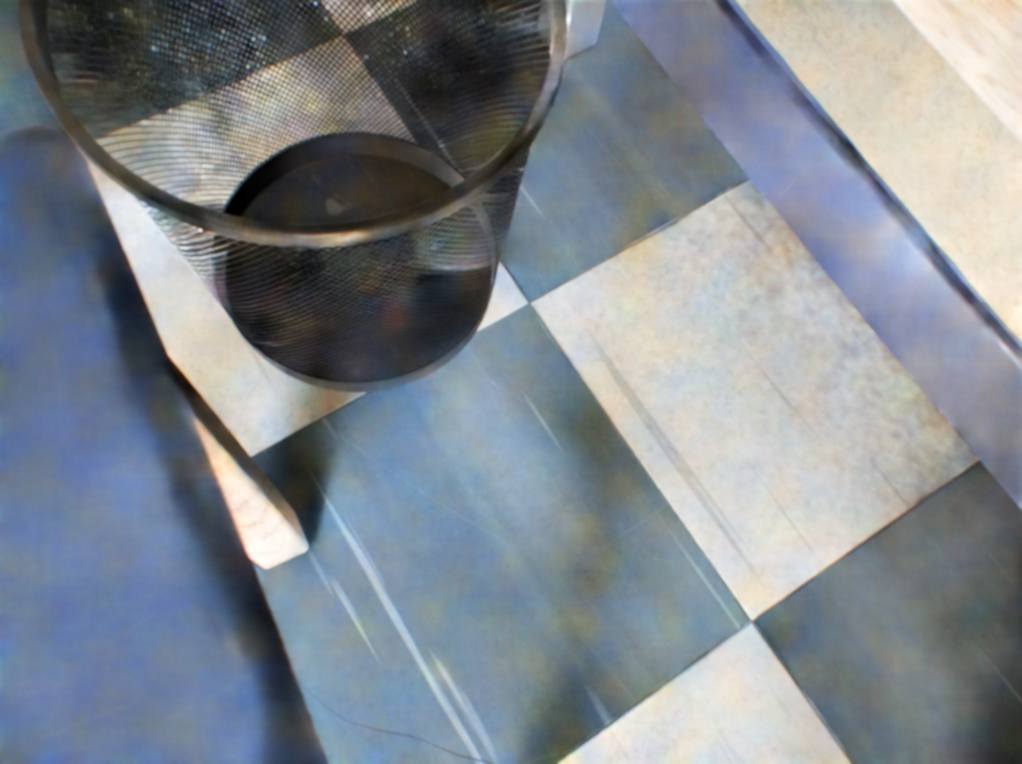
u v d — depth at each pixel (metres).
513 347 0.713
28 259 0.223
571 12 0.746
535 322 0.723
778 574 0.673
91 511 0.204
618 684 0.636
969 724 0.651
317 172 0.744
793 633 0.660
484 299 0.721
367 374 0.690
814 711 0.646
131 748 0.190
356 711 0.613
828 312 0.751
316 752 0.199
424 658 0.628
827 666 0.654
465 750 0.612
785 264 0.763
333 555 0.646
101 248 0.228
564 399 0.703
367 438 0.677
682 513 0.681
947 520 0.701
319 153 0.741
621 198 0.769
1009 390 0.653
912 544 0.691
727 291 0.749
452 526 0.661
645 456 0.694
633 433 0.699
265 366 0.688
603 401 0.705
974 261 0.635
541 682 0.631
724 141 0.793
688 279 0.749
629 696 0.634
